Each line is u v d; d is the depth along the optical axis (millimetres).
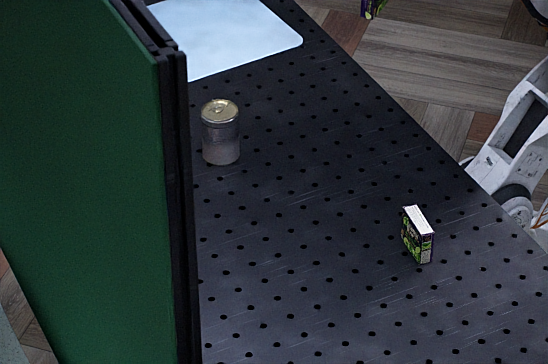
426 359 2127
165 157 1233
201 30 2930
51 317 2054
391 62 4256
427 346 2150
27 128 1784
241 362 2123
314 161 2551
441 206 2440
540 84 2826
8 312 3329
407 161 2550
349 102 2711
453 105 4061
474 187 2485
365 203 2448
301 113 2679
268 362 2123
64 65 1473
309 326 2189
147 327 1468
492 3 4560
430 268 2303
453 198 2459
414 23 4451
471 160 2844
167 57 1174
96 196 1513
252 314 2212
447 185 2490
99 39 1300
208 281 2277
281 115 2674
